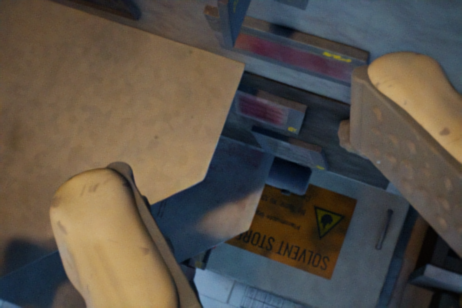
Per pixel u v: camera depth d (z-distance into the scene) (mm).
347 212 3339
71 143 1074
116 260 121
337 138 1288
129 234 124
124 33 1090
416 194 140
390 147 142
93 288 120
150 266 120
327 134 1285
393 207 3325
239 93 1171
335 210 3345
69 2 1080
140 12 1009
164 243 123
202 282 3853
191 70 1073
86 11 1094
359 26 792
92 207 127
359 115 148
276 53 931
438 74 142
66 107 1082
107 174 131
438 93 139
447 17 698
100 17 1096
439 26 723
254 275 3337
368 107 145
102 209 126
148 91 1075
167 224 1650
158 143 1063
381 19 755
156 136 1064
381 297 3766
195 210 1649
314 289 3306
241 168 1653
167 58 1079
